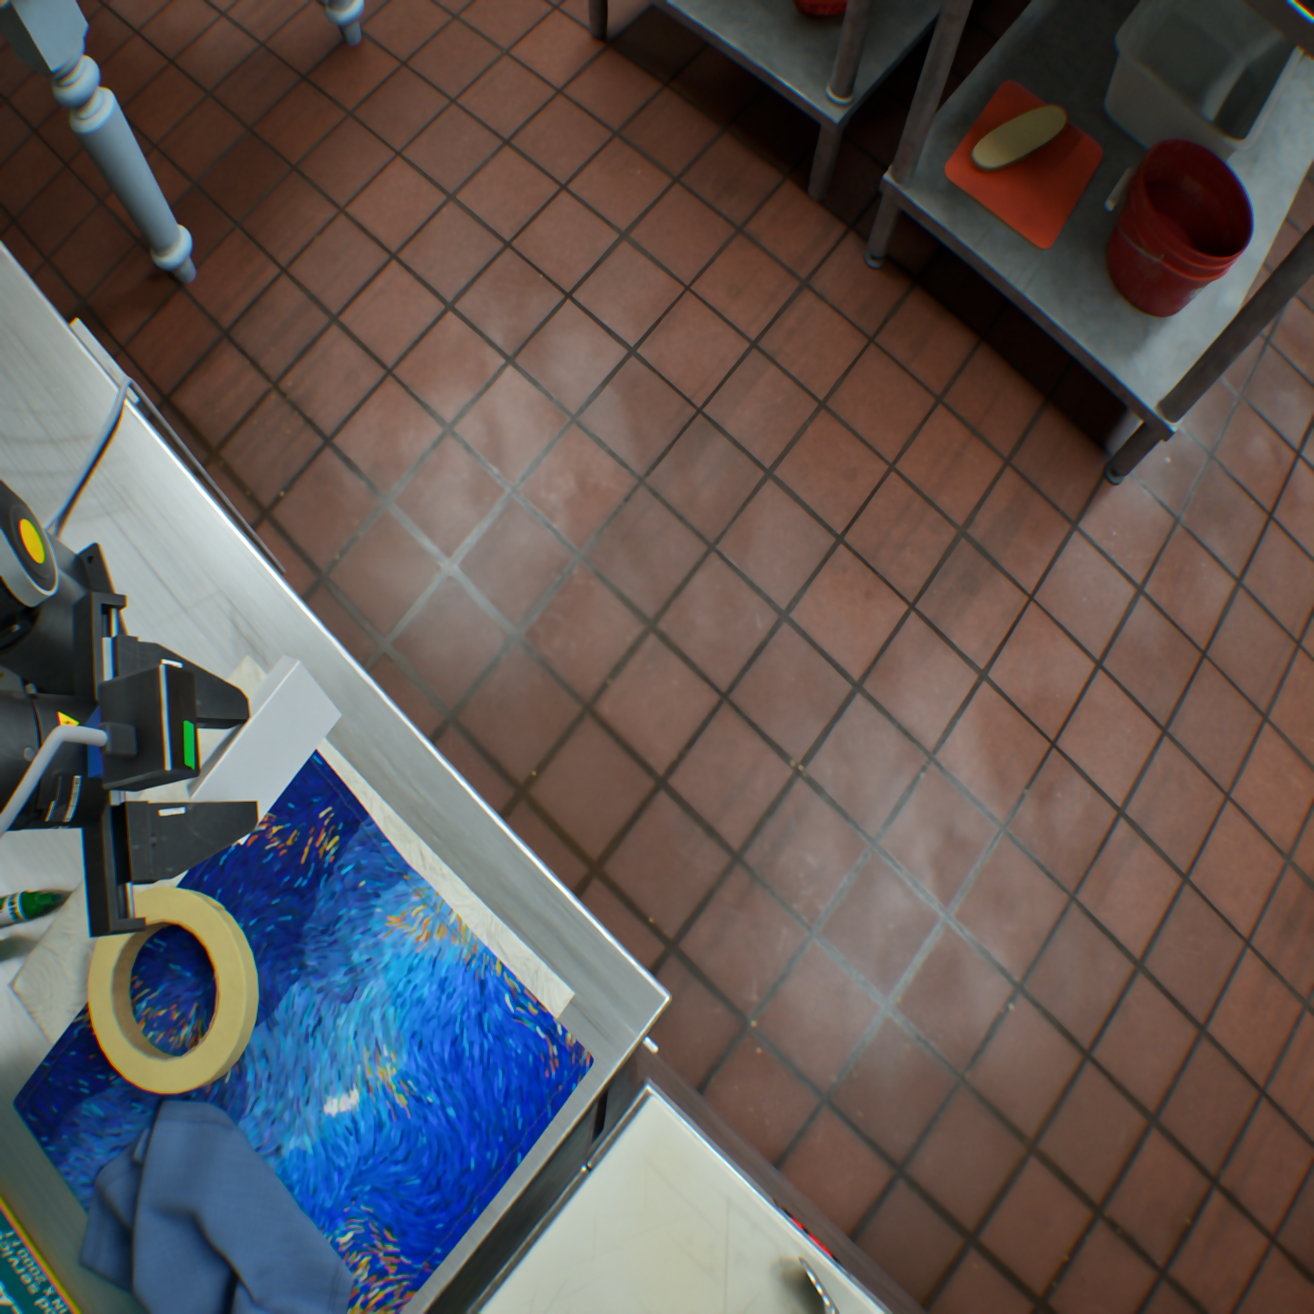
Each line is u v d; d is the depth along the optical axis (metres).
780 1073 1.418
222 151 1.875
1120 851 1.492
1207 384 1.334
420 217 1.814
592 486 1.664
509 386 1.715
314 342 1.747
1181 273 1.371
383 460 1.682
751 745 1.548
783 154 1.844
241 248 1.808
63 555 0.626
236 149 1.875
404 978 0.592
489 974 0.593
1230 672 1.565
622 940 1.474
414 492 1.666
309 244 1.805
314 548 1.643
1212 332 1.492
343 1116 0.570
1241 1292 1.295
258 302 1.773
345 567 1.633
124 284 1.795
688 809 1.524
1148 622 1.591
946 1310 1.316
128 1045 0.557
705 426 1.690
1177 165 1.421
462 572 1.627
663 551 1.633
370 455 1.685
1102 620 1.593
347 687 0.641
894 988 1.447
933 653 1.582
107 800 0.439
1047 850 1.496
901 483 1.660
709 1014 1.443
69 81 1.291
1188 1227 1.329
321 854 0.612
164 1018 0.584
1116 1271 1.318
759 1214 0.538
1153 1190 1.349
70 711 0.424
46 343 0.717
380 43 1.940
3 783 0.386
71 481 0.684
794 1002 1.445
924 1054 1.420
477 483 1.668
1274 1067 1.389
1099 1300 1.308
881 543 1.632
